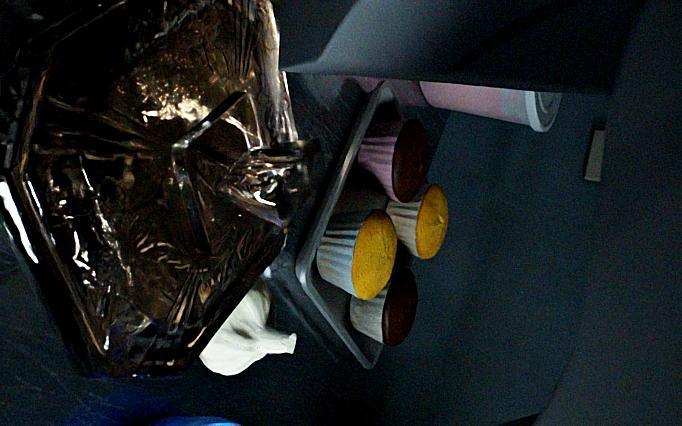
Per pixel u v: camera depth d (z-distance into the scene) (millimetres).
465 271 784
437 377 728
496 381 707
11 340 301
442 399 713
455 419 698
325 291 574
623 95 51
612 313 52
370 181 583
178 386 421
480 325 745
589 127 839
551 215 791
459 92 672
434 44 99
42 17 289
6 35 273
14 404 306
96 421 359
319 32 99
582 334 55
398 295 596
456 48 102
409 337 761
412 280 619
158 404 405
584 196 791
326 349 595
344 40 94
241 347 405
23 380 310
